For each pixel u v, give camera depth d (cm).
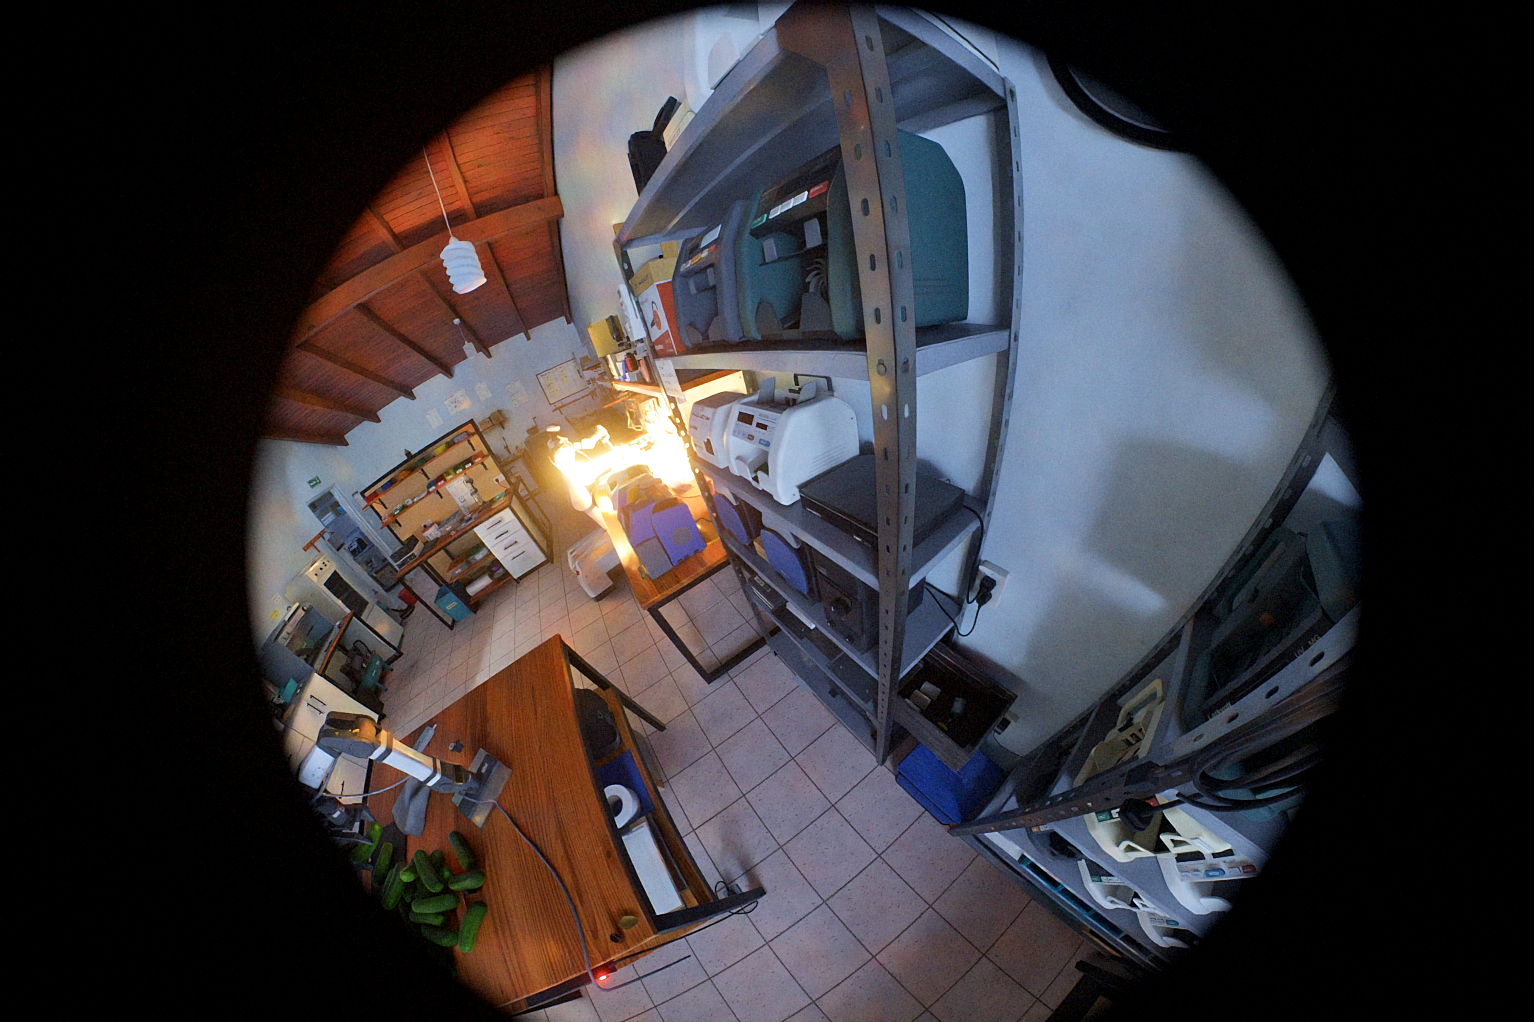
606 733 104.6
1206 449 27.8
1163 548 38.7
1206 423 26.4
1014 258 32.4
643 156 41.6
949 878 93.7
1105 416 38.1
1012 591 71.5
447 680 205.0
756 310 45.6
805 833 118.2
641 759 105.6
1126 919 36.9
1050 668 71.5
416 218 107.4
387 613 251.7
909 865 101.2
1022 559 65.0
